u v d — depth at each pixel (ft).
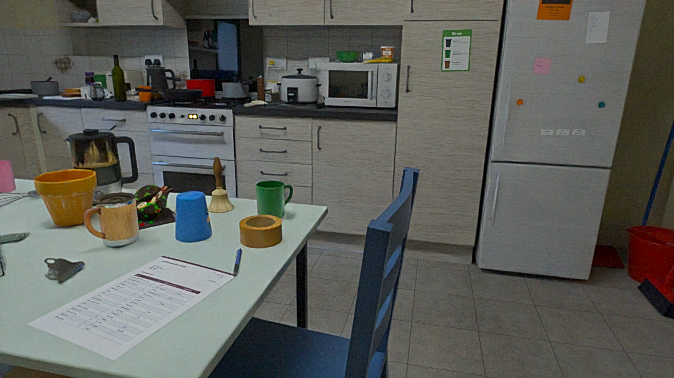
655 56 8.436
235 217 4.016
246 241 3.371
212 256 3.209
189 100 9.790
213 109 8.670
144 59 10.824
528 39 6.925
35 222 3.812
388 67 8.261
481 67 7.375
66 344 2.196
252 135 8.659
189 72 10.655
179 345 2.203
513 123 7.328
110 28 10.613
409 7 7.361
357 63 8.370
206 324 2.382
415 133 7.933
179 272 2.949
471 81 7.472
